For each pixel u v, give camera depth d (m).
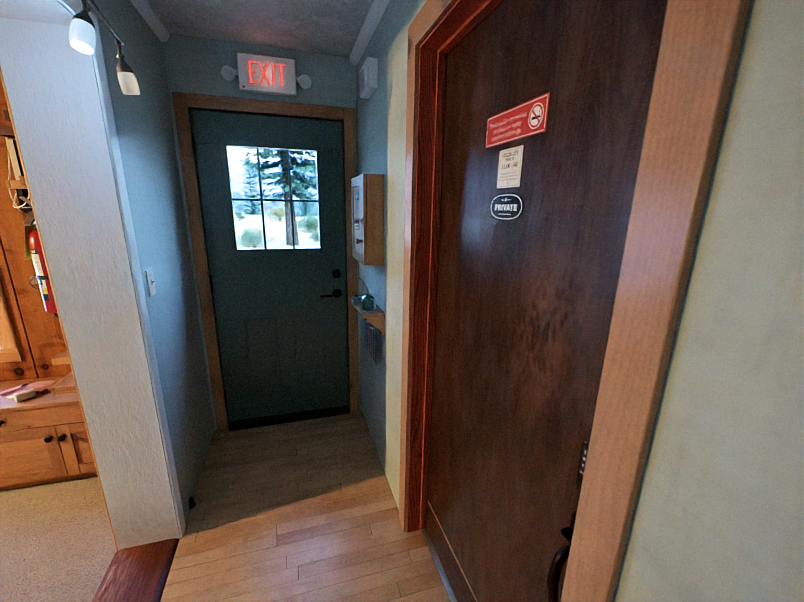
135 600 1.423
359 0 1.578
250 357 2.471
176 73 1.959
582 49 0.690
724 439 0.414
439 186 1.344
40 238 1.265
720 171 0.402
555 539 0.855
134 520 1.618
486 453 1.149
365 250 1.815
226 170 2.139
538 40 0.804
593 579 0.597
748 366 0.388
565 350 0.785
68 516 1.812
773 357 0.367
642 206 0.475
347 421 2.663
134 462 1.553
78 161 1.237
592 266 0.700
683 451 0.460
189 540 1.696
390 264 1.742
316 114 2.192
